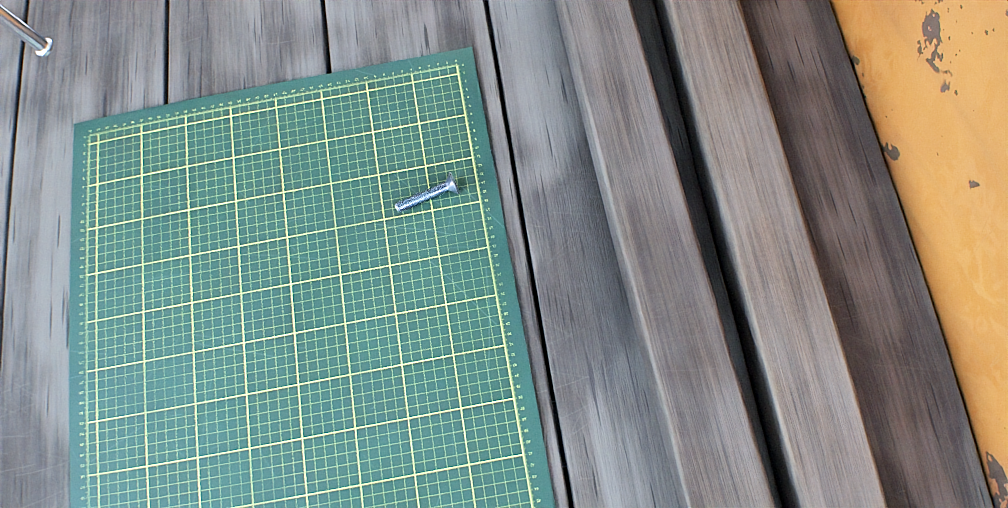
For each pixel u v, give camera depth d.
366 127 0.790
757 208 0.681
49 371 0.734
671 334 0.651
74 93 0.834
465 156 0.771
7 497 0.697
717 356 0.642
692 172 0.750
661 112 0.773
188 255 0.759
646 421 0.678
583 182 0.756
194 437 0.701
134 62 0.840
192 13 0.855
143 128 0.809
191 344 0.729
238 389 0.712
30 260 0.773
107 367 0.728
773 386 0.632
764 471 0.612
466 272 0.731
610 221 0.715
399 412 0.694
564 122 0.778
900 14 0.668
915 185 0.695
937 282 0.684
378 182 0.769
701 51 0.735
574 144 0.770
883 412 0.665
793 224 0.674
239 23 0.846
